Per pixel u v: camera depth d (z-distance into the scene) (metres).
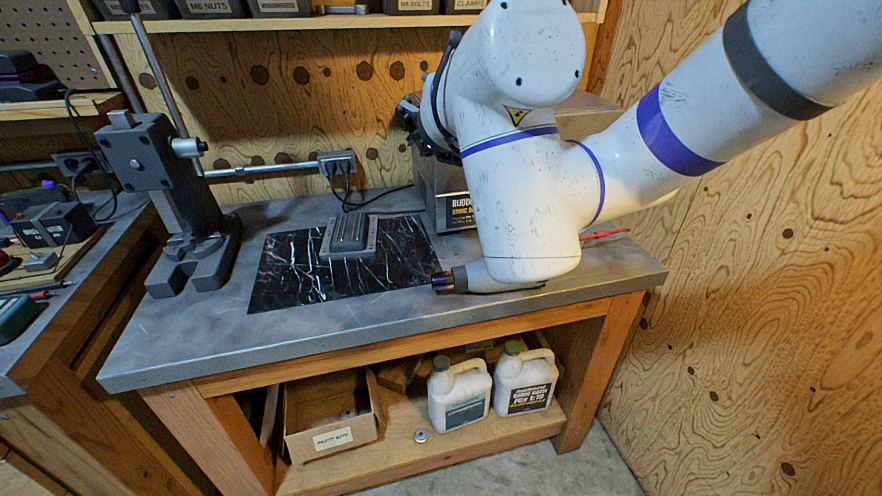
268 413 1.212
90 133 0.902
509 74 0.287
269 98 0.956
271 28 0.716
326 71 0.954
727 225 0.781
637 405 1.156
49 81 0.785
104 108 0.784
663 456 1.077
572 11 0.303
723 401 0.855
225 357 0.639
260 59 0.904
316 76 0.955
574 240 0.360
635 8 0.929
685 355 0.942
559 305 0.791
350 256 0.858
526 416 1.183
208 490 1.049
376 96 1.019
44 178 0.930
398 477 1.129
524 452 1.306
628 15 0.954
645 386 1.107
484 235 0.372
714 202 0.801
